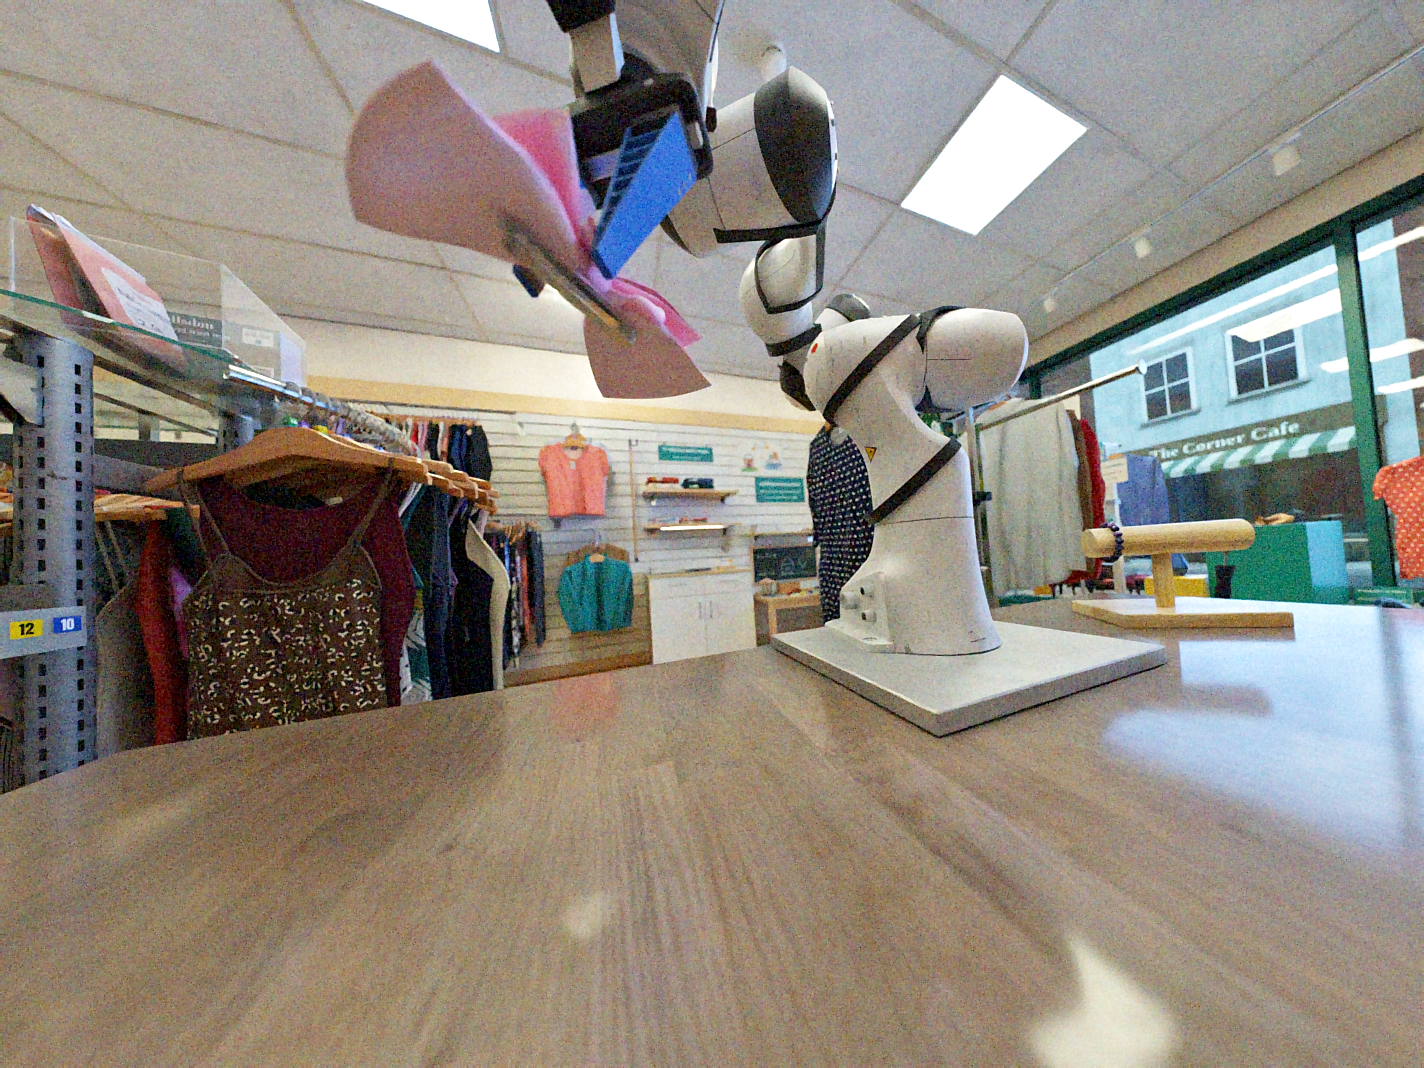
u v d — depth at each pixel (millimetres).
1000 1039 94
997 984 106
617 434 3233
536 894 145
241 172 1624
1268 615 454
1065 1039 93
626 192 180
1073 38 1370
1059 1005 100
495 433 2904
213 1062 100
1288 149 1720
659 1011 105
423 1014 108
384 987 116
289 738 312
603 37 209
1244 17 1341
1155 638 439
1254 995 100
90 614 556
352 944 130
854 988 107
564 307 2590
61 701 528
